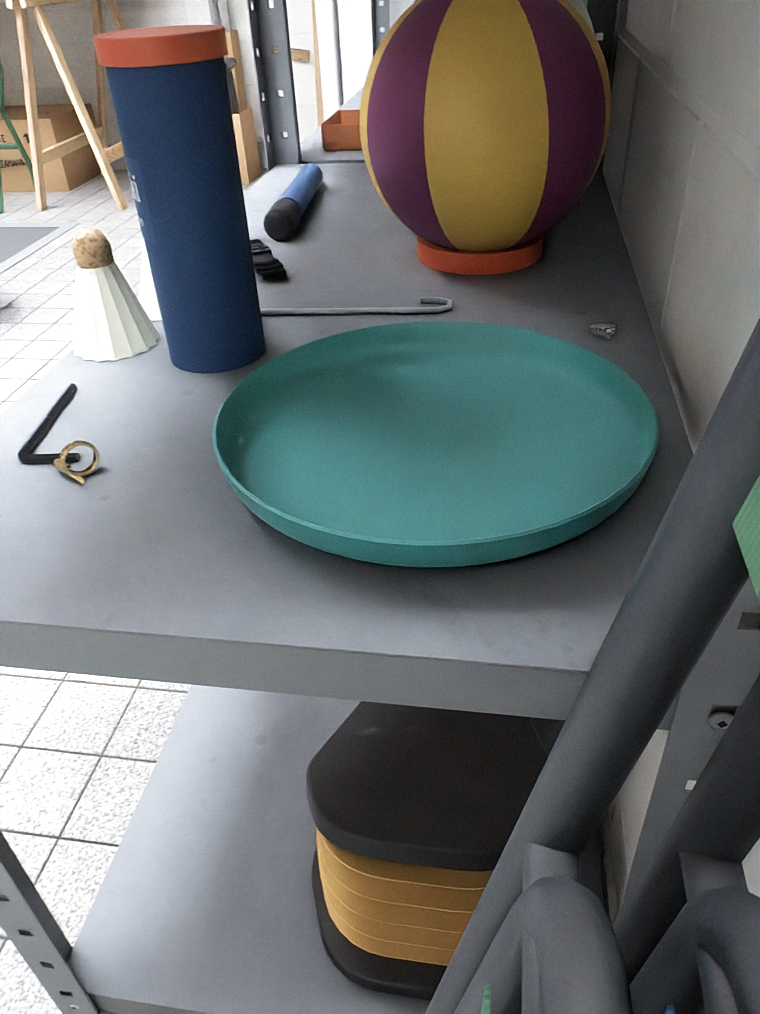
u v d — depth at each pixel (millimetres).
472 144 565
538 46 548
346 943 607
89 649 346
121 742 918
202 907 654
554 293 627
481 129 559
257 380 477
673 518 145
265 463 431
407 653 316
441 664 315
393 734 681
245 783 750
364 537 336
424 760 637
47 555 380
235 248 501
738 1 423
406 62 571
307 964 613
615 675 166
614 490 389
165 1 3040
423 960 574
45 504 416
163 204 471
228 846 698
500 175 578
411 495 401
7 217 2892
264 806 728
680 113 560
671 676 160
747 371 125
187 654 337
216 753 780
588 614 329
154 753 903
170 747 788
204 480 428
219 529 390
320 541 350
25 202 3065
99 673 355
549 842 203
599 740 176
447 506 392
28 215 2900
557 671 307
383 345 528
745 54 404
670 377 552
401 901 551
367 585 351
